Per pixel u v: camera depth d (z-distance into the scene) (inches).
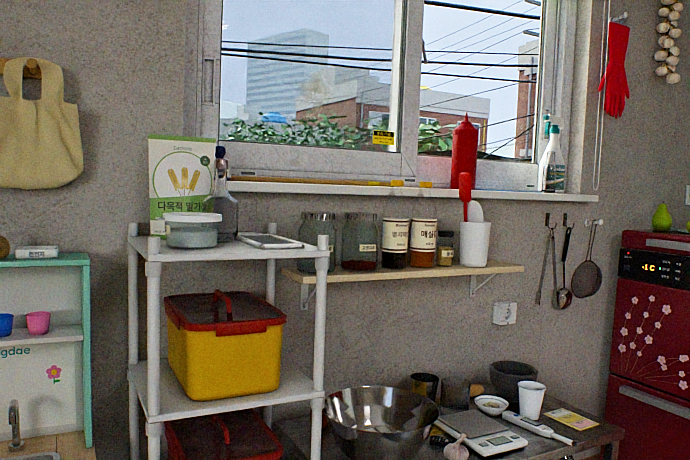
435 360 68.67
